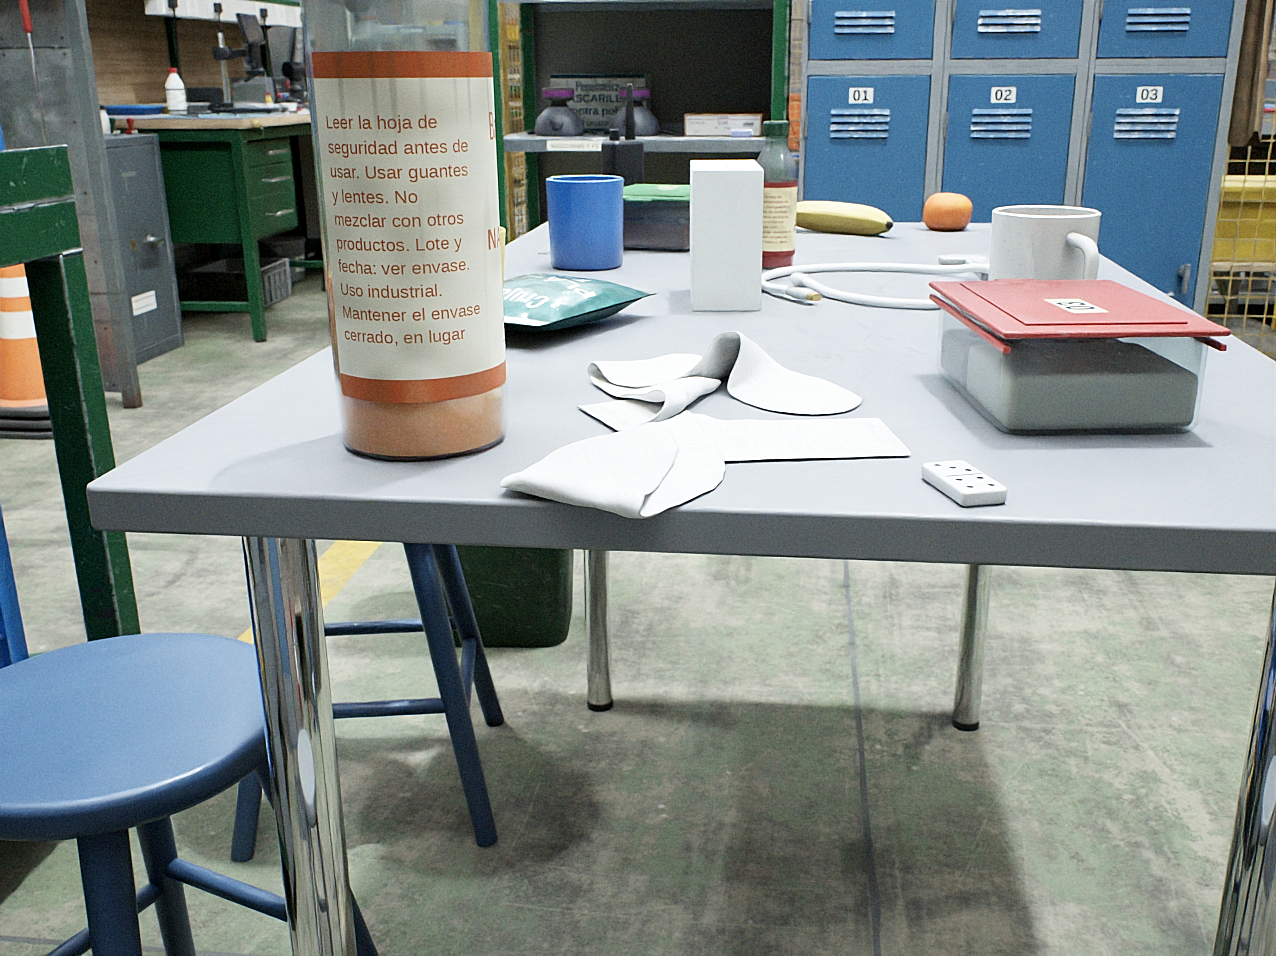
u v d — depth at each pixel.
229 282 5.063
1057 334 0.663
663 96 3.106
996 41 2.565
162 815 0.889
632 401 0.759
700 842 1.565
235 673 1.050
